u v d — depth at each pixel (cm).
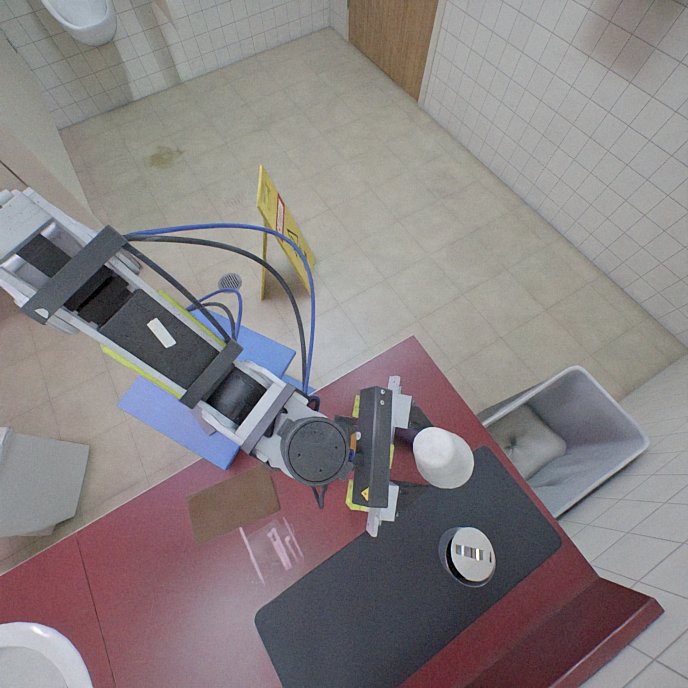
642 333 157.4
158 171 209.0
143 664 51.0
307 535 56.7
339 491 59.0
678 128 120.5
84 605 54.1
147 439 147.5
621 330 158.4
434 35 186.3
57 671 63.0
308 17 249.8
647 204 139.9
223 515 58.0
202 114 227.8
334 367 156.8
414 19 193.2
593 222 162.5
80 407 154.1
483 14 158.9
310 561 55.2
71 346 165.9
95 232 25.0
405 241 182.2
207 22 222.2
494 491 57.8
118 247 25.0
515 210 187.3
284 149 212.2
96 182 207.5
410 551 54.9
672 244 139.2
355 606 52.5
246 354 65.5
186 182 204.6
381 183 198.5
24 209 22.2
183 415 61.5
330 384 66.3
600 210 157.0
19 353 165.5
